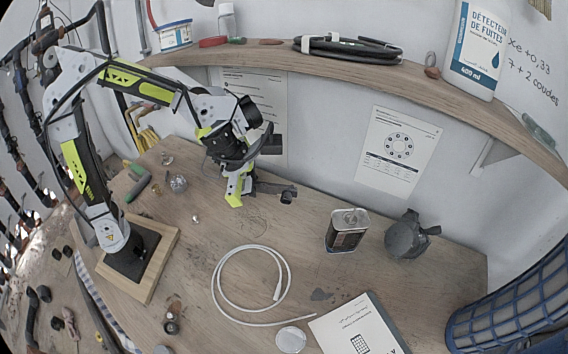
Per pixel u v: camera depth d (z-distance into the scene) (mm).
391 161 420
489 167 291
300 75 398
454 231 431
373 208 536
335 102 402
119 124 1251
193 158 674
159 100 241
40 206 1101
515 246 321
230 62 257
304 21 314
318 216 509
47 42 315
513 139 128
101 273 327
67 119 157
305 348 287
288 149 554
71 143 174
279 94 452
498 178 287
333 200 546
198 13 383
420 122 333
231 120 332
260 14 336
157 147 731
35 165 981
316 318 331
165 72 591
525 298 109
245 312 338
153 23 389
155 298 332
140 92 215
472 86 166
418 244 351
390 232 384
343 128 433
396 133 374
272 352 281
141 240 392
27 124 751
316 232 476
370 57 197
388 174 444
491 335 143
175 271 387
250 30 371
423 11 203
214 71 494
